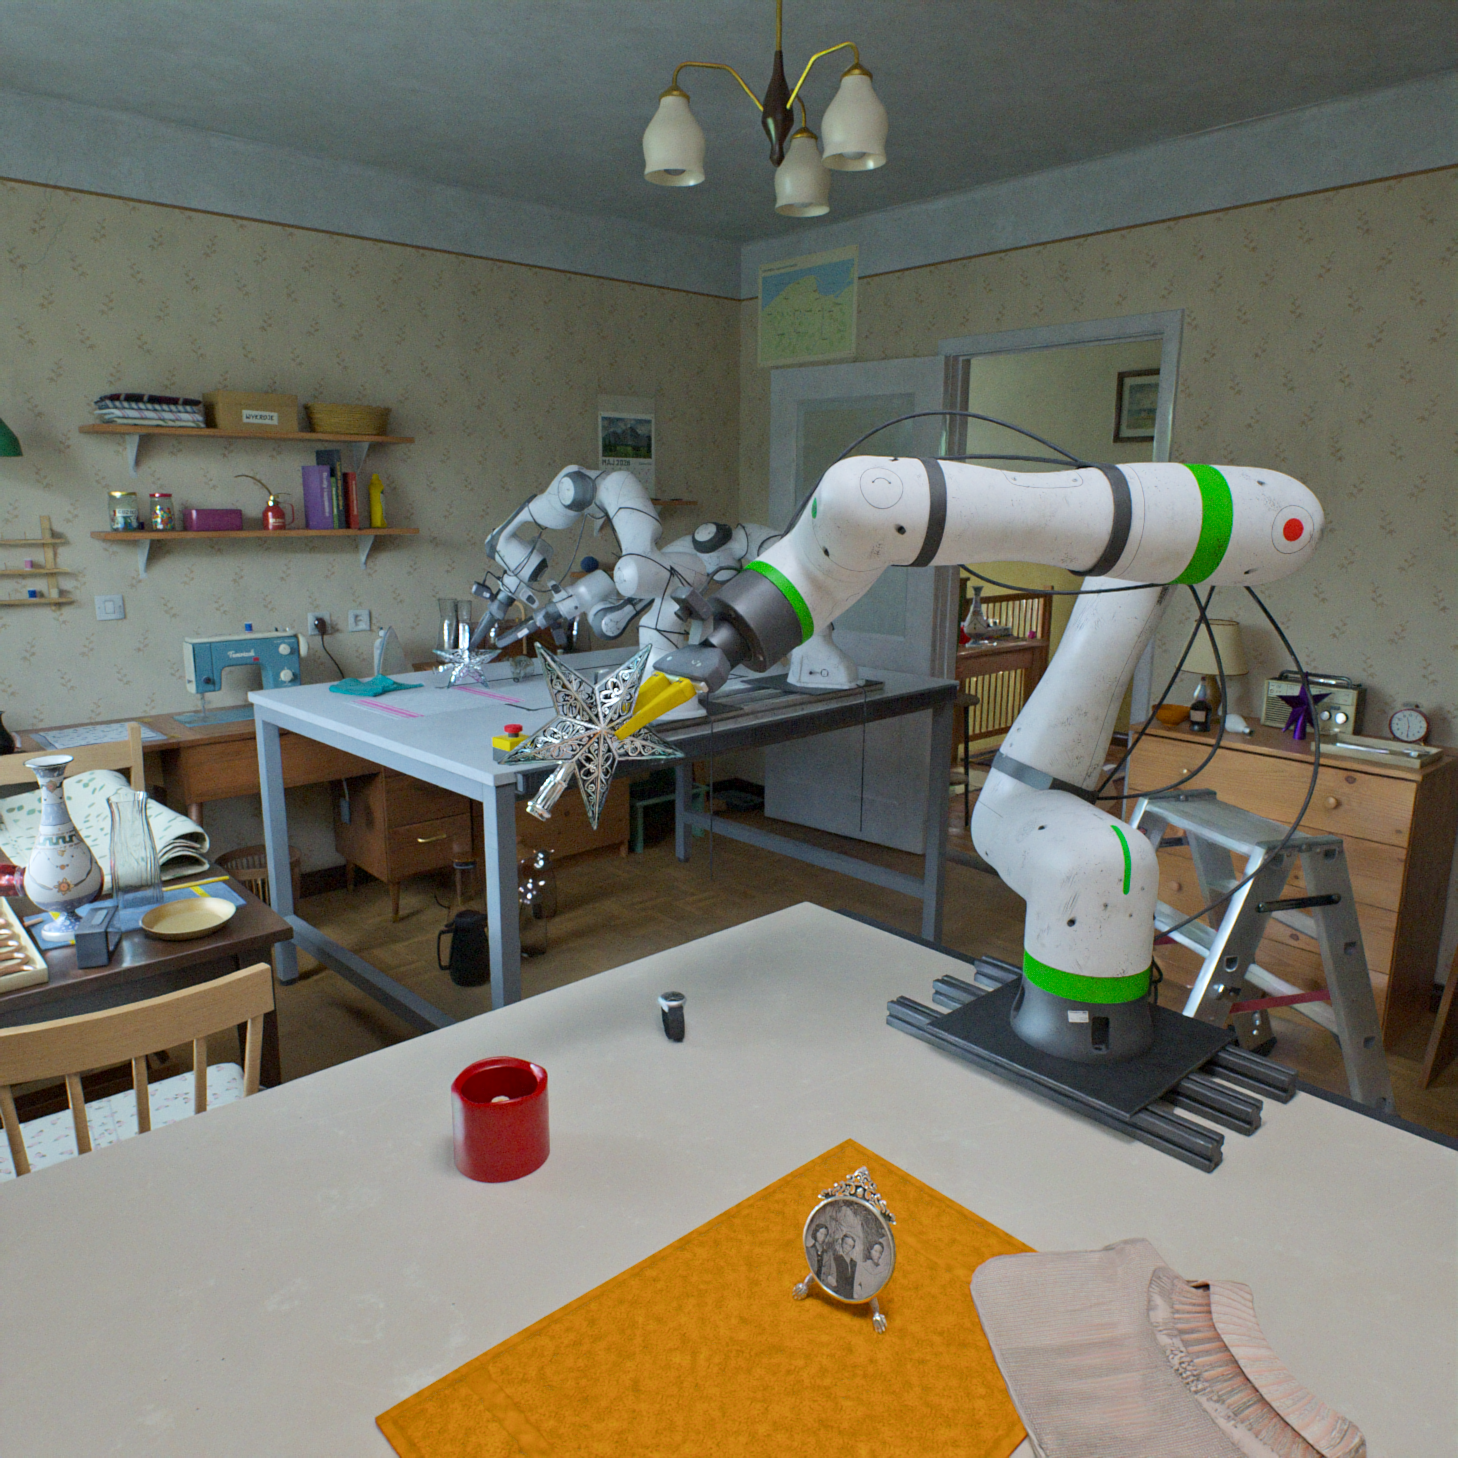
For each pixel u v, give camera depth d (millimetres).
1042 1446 726
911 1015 1286
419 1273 893
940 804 3483
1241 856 3132
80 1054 1245
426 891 4112
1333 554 3253
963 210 4048
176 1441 734
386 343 3929
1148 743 3301
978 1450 726
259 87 3039
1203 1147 1031
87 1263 902
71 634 3412
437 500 4156
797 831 4878
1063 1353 803
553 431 4445
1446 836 3025
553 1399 765
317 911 3908
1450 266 2940
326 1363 800
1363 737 3076
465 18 2588
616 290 4538
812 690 2983
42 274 3214
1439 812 2940
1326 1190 1009
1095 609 1305
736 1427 743
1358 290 3112
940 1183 1015
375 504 3888
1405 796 2792
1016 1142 1080
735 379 5043
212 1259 908
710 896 4081
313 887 4054
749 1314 845
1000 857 1277
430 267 3993
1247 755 3081
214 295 3529
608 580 3199
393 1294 870
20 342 3204
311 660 3931
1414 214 2986
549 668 1059
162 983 1789
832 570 1095
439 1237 937
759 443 5020
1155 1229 953
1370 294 3090
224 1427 745
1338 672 3286
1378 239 3058
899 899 4065
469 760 2367
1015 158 3628
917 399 4236
